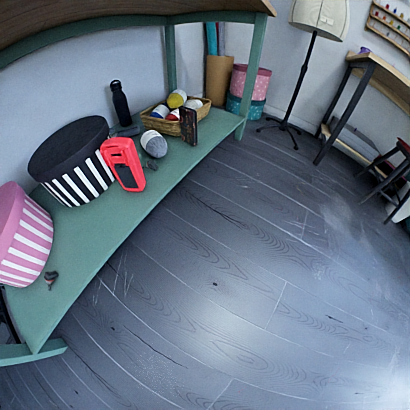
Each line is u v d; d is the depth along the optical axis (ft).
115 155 1.060
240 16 1.123
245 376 0.926
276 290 1.448
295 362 0.947
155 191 1.468
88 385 0.694
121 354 1.014
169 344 1.137
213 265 1.622
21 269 0.707
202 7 1.054
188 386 0.872
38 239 0.917
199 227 1.875
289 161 2.680
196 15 1.320
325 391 0.603
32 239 0.845
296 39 1.914
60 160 0.924
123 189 1.477
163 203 2.056
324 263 1.585
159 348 1.104
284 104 3.477
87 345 0.995
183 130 1.792
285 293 1.421
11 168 1.120
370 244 1.677
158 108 1.941
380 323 0.912
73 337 1.007
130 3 0.676
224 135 2.065
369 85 1.561
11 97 0.699
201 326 1.257
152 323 1.249
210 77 3.358
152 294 1.421
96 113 1.995
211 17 1.284
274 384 0.826
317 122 3.226
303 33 1.694
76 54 1.086
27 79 0.756
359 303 1.193
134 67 1.997
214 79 3.354
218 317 1.311
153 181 1.540
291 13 1.062
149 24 1.363
